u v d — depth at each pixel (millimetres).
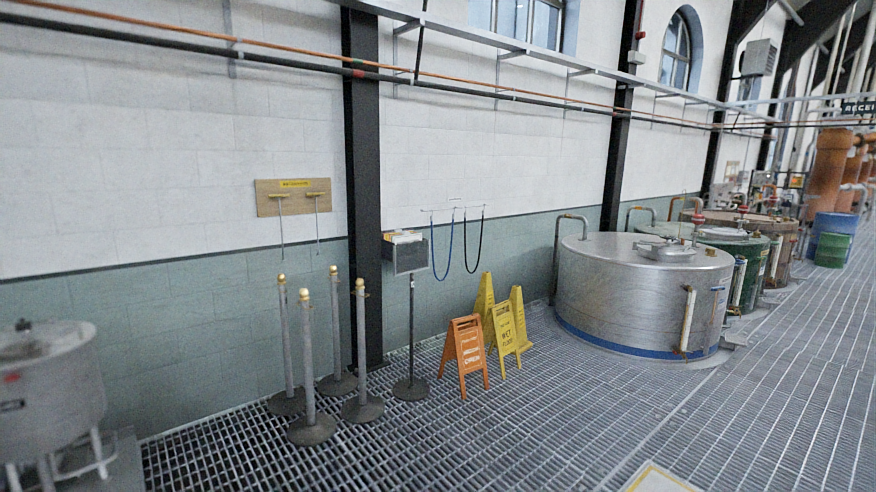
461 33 3107
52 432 1596
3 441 1512
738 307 4591
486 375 3061
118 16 1879
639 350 3548
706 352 3472
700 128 6825
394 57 3081
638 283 3439
